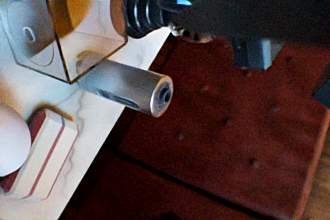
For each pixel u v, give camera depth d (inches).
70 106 13.72
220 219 24.14
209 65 33.45
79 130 14.71
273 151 25.89
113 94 12.04
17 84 10.89
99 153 34.28
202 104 30.98
